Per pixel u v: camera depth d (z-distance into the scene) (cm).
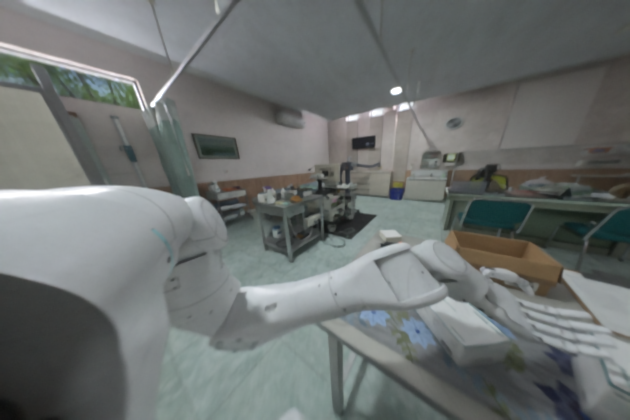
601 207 140.2
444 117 358.5
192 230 15.6
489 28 154.3
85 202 7.2
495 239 61.0
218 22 83.3
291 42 163.0
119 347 5.0
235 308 27.0
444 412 26.8
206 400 68.4
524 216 138.9
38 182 90.8
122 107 189.0
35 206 5.7
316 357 82.3
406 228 237.7
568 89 260.2
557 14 141.8
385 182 433.9
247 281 139.0
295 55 182.4
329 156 563.0
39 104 87.9
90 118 173.0
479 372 30.9
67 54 157.5
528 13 139.8
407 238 86.1
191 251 16.2
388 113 419.1
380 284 21.8
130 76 190.4
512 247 59.1
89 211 6.7
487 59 202.3
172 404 67.6
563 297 46.8
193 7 124.3
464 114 338.9
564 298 46.4
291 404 66.4
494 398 27.5
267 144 355.7
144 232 7.8
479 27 152.7
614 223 118.9
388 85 261.4
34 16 142.3
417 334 38.1
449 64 210.0
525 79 278.4
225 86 272.4
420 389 28.9
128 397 5.3
